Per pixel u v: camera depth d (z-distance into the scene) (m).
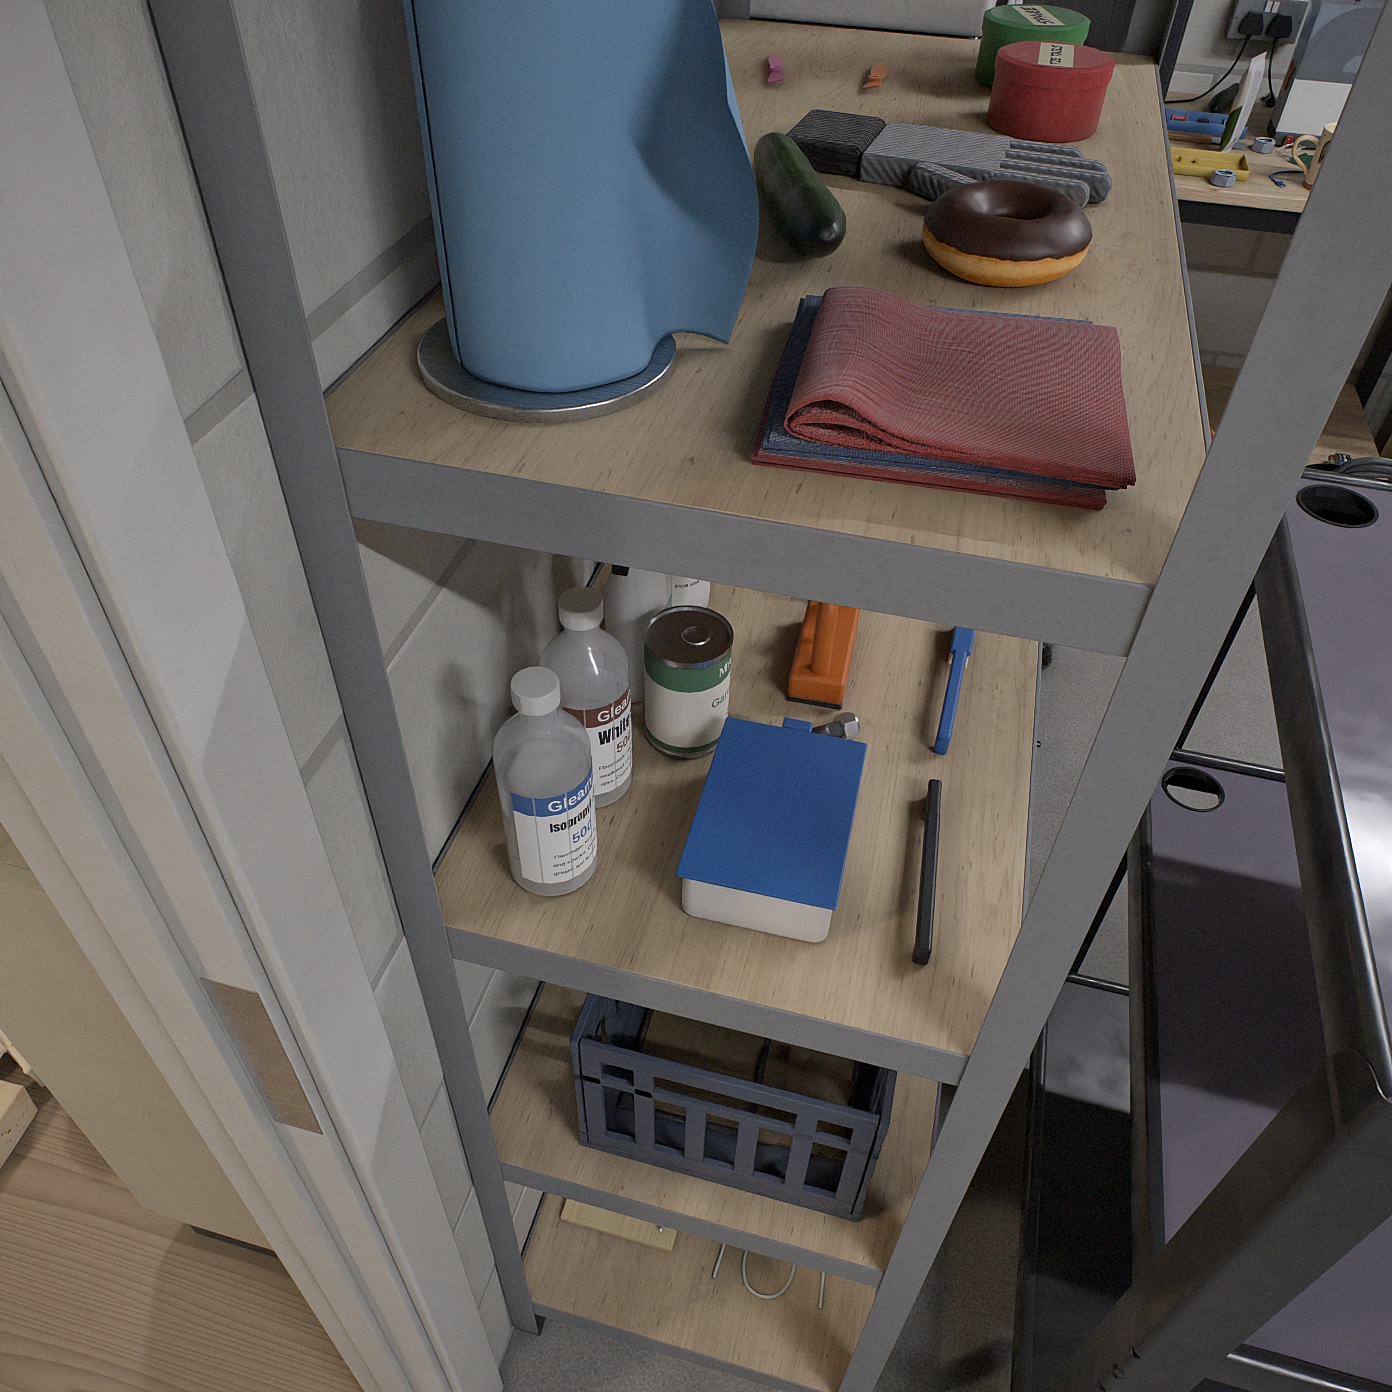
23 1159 1.597
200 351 0.477
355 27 0.541
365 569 0.660
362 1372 1.224
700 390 0.581
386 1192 0.856
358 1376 1.243
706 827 0.814
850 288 0.606
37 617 0.448
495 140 0.479
